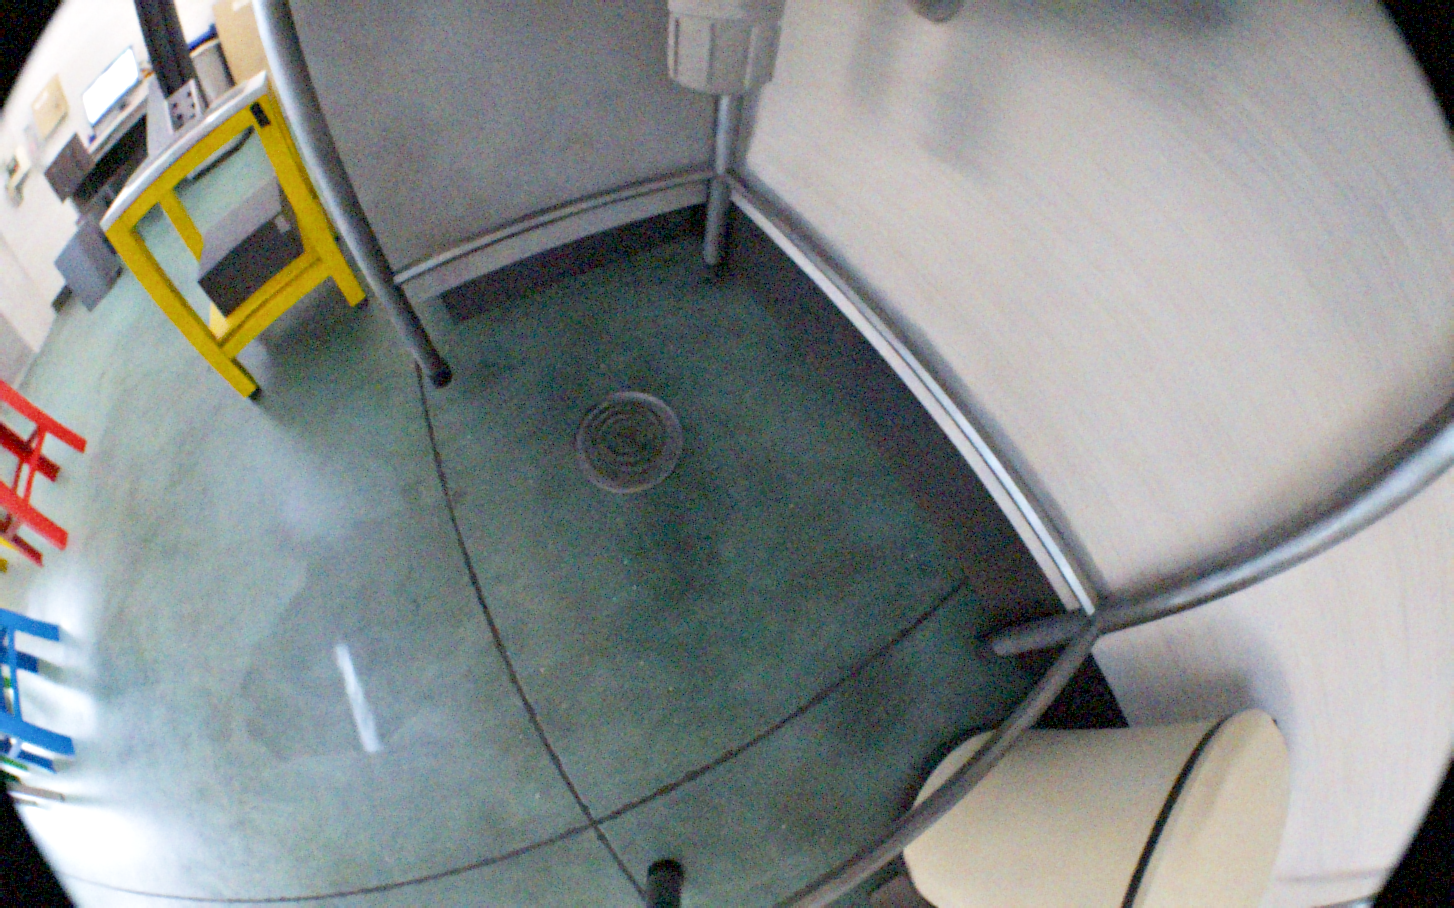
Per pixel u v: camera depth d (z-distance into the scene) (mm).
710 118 578
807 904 203
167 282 299
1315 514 112
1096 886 126
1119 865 123
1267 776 88
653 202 666
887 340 454
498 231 475
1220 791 101
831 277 487
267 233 448
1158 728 207
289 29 147
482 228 537
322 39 210
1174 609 231
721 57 207
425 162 410
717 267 732
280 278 504
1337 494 96
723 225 661
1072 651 302
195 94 201
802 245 506
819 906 203
